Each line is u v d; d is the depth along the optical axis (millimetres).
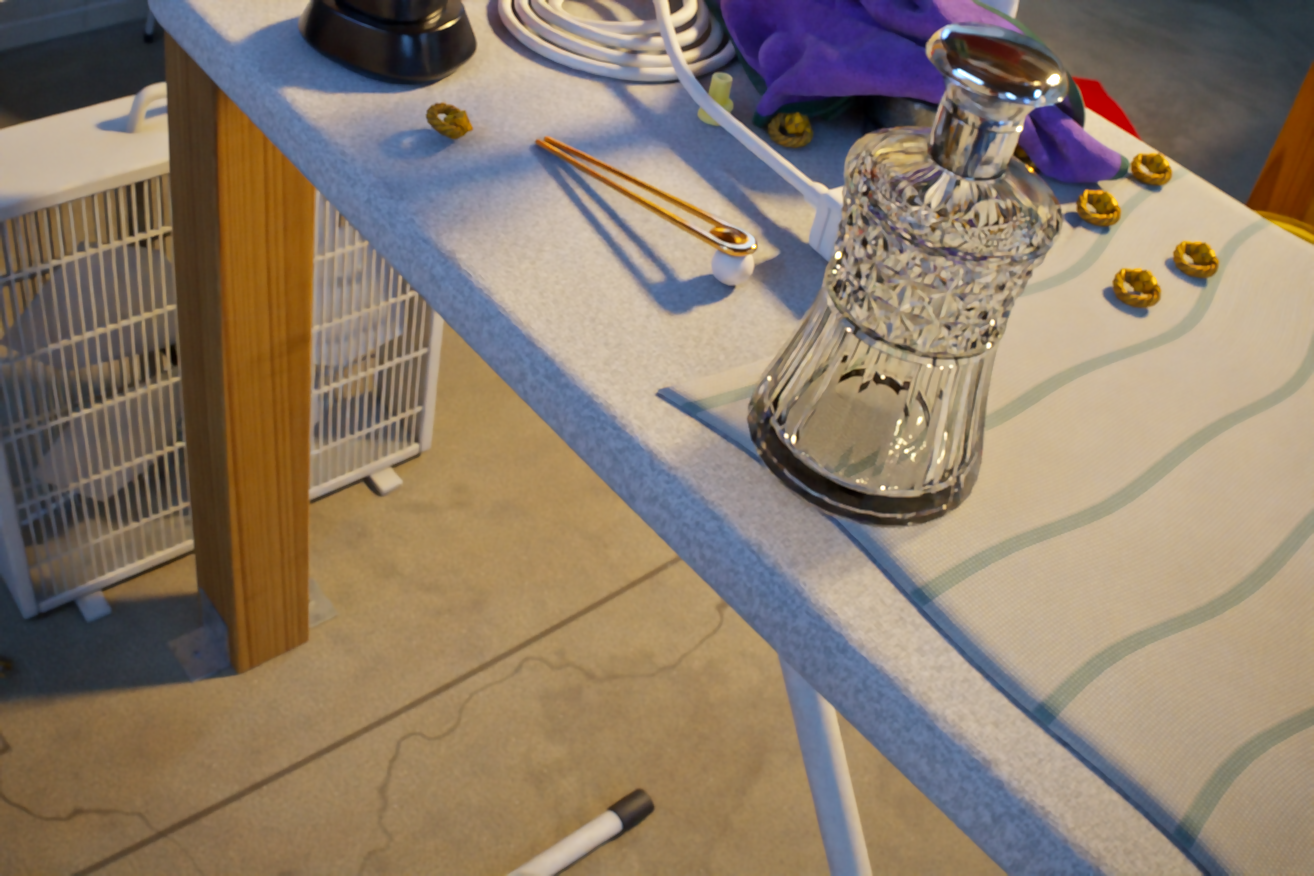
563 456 1660
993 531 409
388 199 515
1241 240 581
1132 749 345
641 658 1422
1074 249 552
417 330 1520
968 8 574
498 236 503
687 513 409
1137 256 555
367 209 519
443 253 492
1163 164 608
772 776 1317
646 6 684
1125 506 427
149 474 1529
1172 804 330
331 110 559
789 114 592
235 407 1105
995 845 336
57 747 1216
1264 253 574
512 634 1424
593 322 469
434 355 1522
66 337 1214
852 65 565
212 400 1110
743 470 419
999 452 441
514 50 625
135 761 1221
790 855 1243
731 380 452
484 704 1344
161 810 1183
